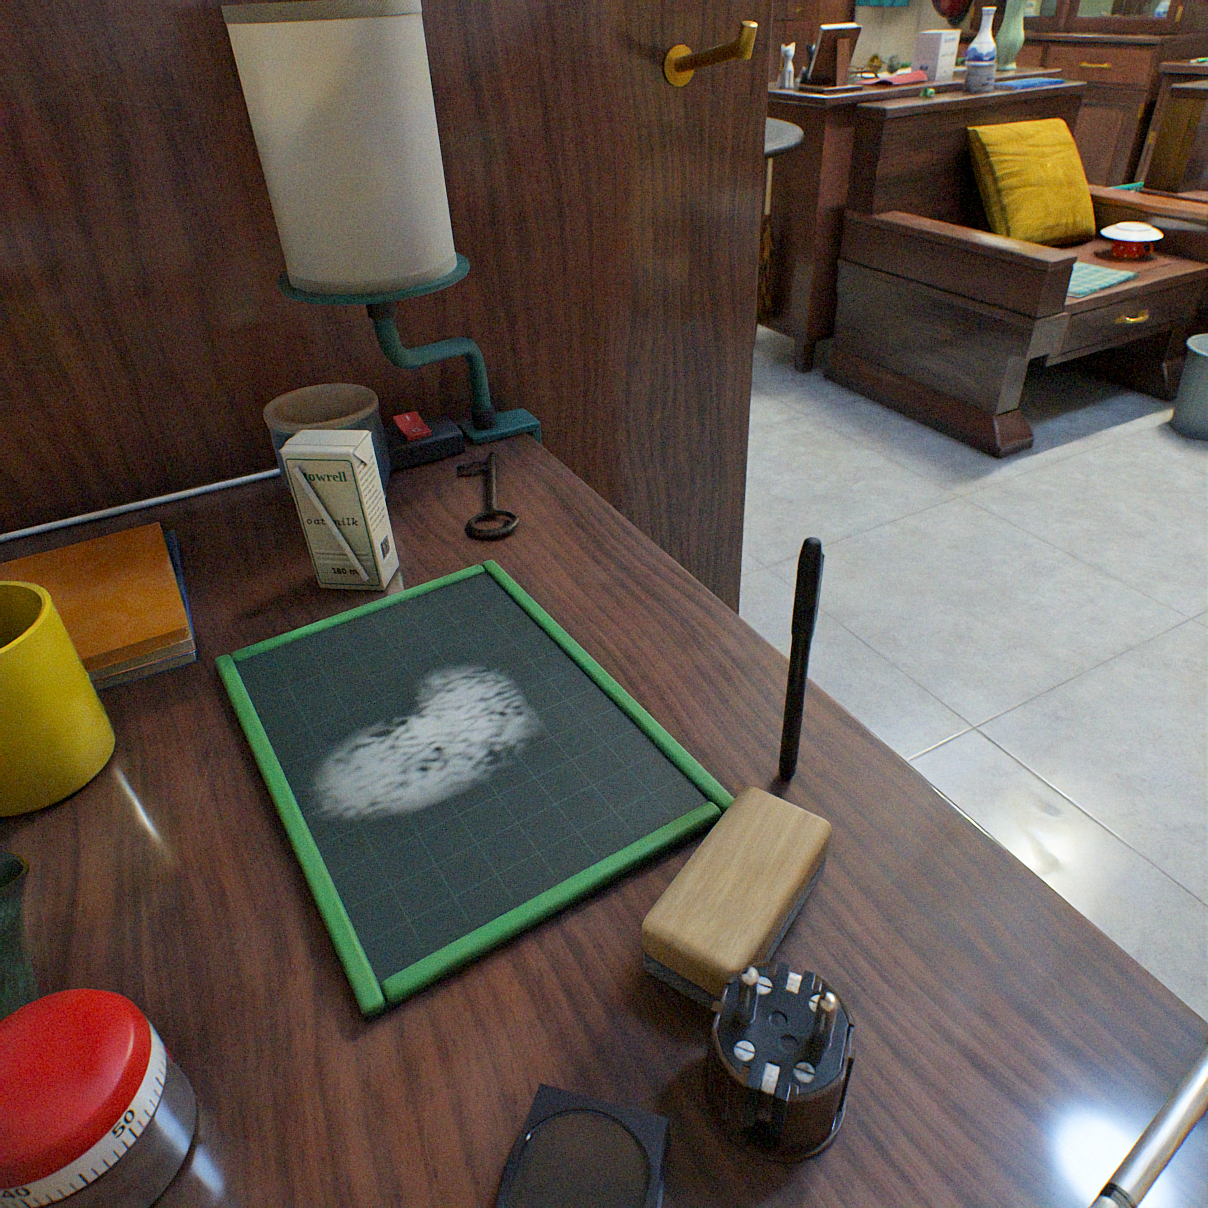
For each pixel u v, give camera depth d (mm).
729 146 818
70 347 644
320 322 720
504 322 798
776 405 2668
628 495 970
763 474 2305
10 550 659
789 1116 280
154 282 649
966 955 358
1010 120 2532
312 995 356
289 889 398
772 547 2011
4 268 601
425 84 515
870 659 1672
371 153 501
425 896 385
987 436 2329
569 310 823
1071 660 1645
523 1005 349
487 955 367
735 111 803
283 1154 307
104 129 590
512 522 648
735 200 849
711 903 344
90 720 451
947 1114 309
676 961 336
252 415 731
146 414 691
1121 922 1195
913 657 1671
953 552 1963
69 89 571
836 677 1633
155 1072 289
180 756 471
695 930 335
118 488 709
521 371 831
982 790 1396
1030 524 2047
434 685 501
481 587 581
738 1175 296
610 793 429
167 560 607
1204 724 1495
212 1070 332
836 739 462
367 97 486
